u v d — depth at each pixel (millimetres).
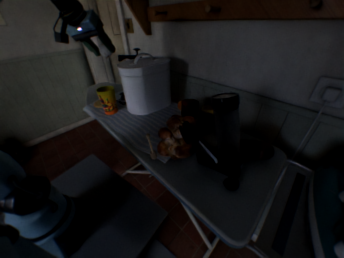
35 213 312
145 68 616
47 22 1548
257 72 575
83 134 2027
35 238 333
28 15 1433
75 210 406
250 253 947
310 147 543
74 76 1915
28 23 1454
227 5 534
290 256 295
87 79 2041
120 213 468
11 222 301
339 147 482
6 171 261
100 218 456
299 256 294
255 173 440
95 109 789
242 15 514
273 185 408
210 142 557
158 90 711
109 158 1659
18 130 1711
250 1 481
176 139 498
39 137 1887
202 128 630
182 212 1172
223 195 388
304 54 456
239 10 514
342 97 427
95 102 829
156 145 551
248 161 478
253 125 672
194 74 800
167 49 863
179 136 514
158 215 461
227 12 543
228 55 628
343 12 357
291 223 341
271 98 577
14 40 1431
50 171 1527
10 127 1650
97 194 522
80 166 626
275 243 311
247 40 553
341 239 252
